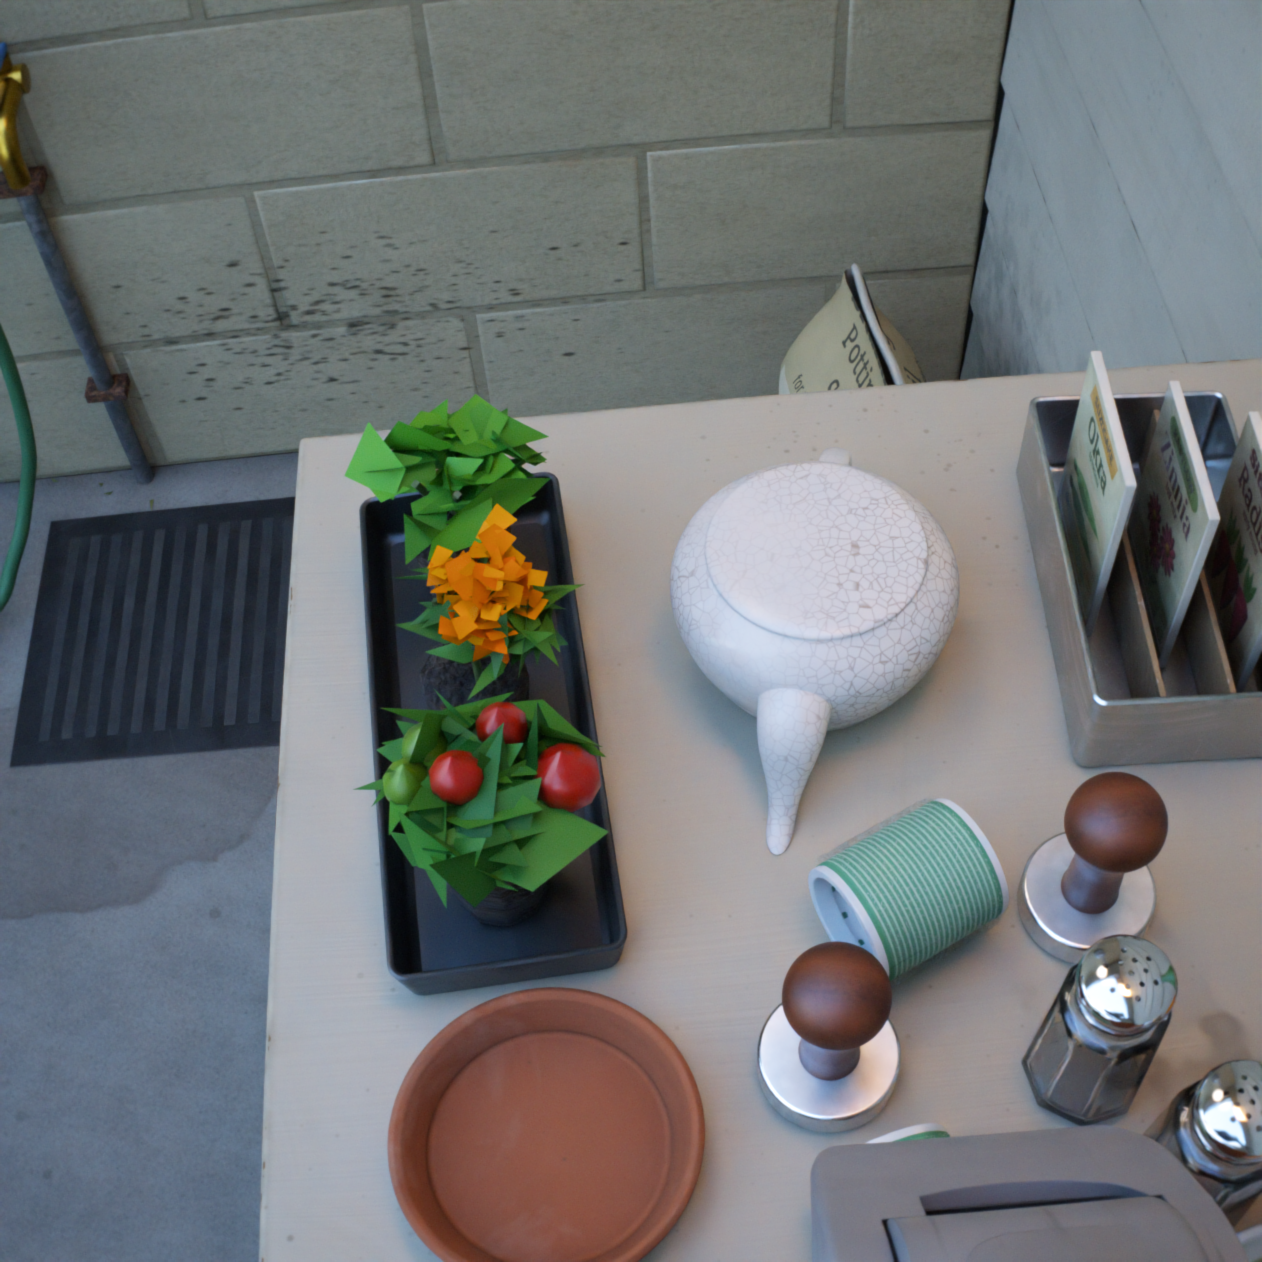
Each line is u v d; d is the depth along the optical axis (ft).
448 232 5.537
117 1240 4.615
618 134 5.261
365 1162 2.120
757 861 2.355
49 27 4.721
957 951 2.259
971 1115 2.122
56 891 5.299
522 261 5.673
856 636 2.270
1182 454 2.305
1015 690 2.503
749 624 2.293
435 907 2.320
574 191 5.437
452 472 2.405
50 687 5.769
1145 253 3.952
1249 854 2.321
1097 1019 1.883
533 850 2.051
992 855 2.142
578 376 6.165
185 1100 4.865
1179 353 3.846
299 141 5.170
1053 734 2.454
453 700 2.326
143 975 5.113
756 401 2.872
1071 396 2.607
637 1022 2.137
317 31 4.839
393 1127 2.063
